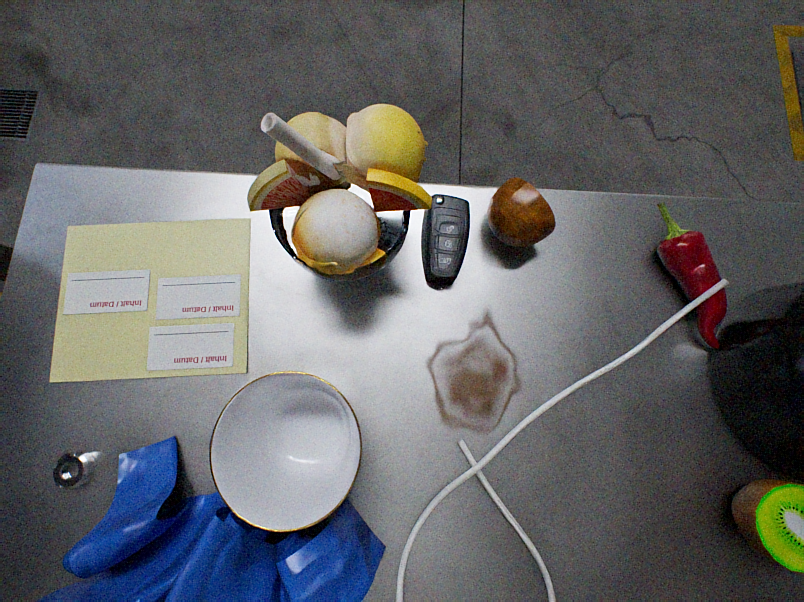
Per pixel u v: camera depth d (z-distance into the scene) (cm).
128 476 27.4
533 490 28.0
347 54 140.1
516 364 29.7
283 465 26.9
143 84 137.6
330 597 22.2
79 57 139.8
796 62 138.7
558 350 29.9
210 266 31.1
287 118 135.0
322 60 139.6
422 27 142.4
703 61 139.7
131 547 22.9
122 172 32.8
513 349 29.9
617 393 29.3
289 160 21.7
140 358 29.7
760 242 31.7
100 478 28.1
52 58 139.7
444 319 30.4
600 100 136.5
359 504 27.8
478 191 32.5
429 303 30.6
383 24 142.7
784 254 31.5
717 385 28.8
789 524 24.4
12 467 28.2
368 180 20.6
